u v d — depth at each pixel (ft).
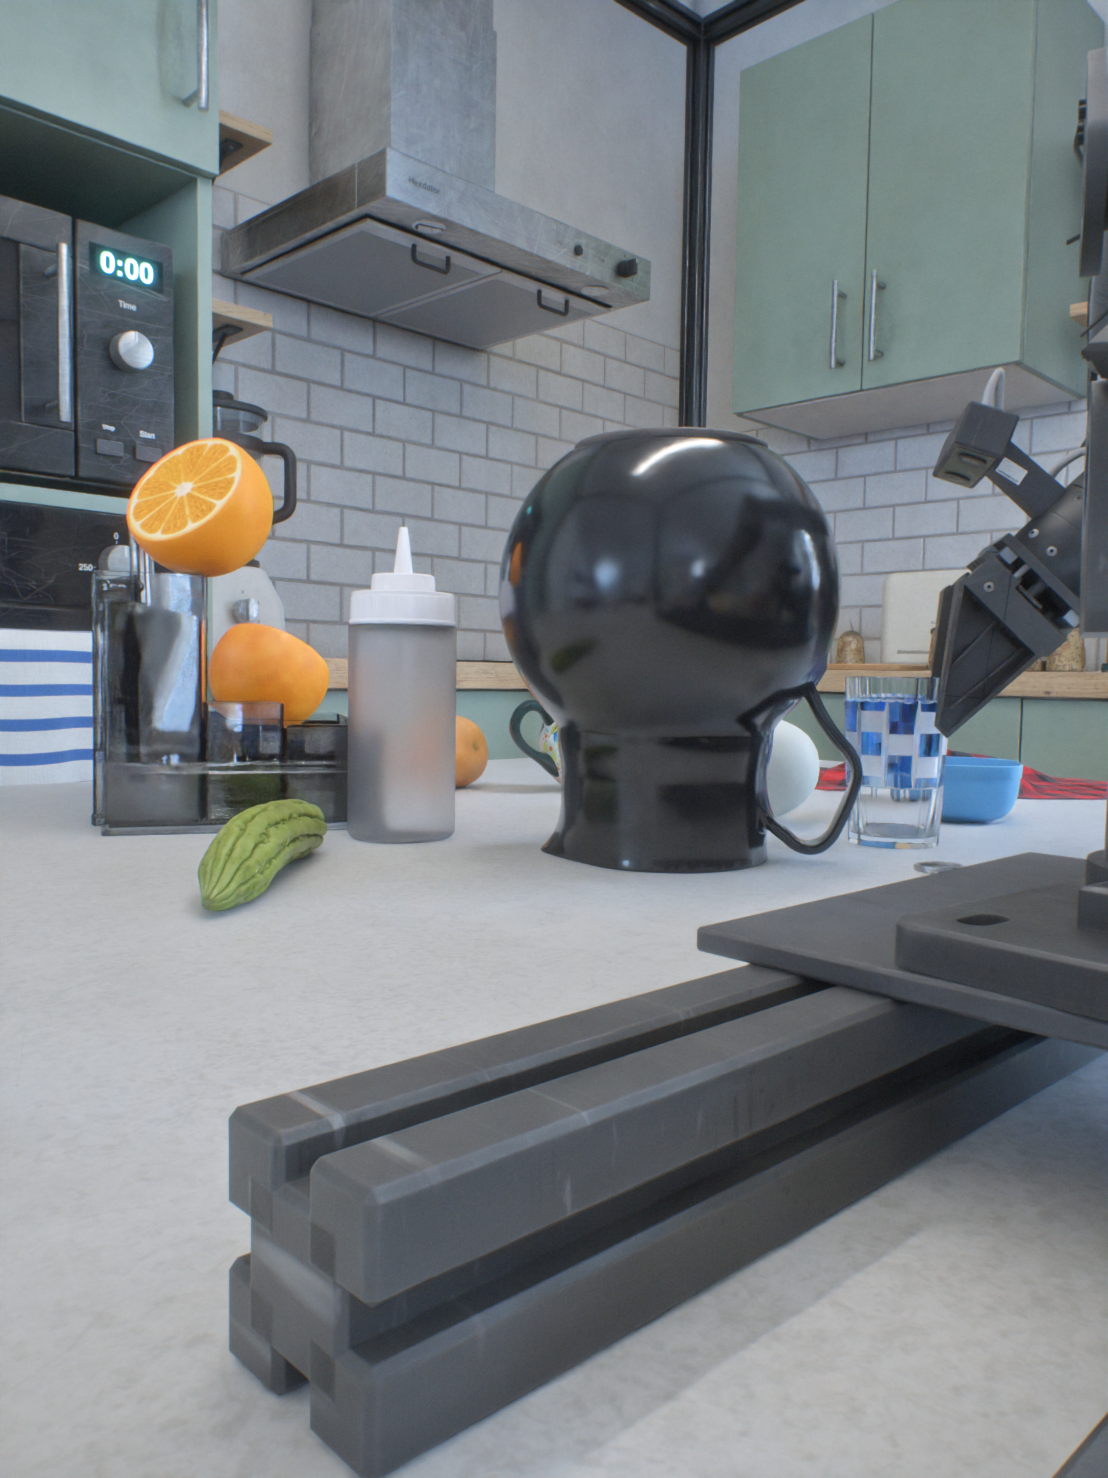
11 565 3.739
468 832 2.462
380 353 7.149
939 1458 0.502
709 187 5.184
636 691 1.909
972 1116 0.852
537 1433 0.514
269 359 6.581
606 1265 0.569
